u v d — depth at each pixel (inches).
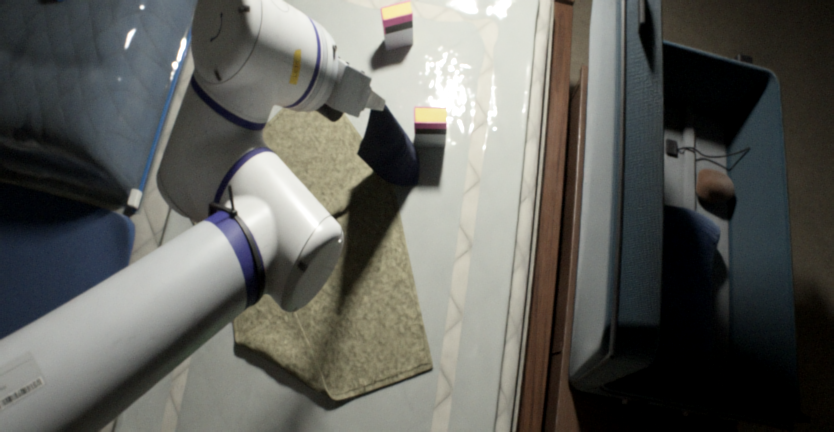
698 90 40.74
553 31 46.92
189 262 14.68
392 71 41.88
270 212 17.66
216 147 18.38
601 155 21.84
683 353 34.86
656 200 16.53
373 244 37.71
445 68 41.97
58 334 11.44
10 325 35.88
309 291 19.27
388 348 35.71
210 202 18.40
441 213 38.62
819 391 54.71
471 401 34.99
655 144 17.10
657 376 34.96
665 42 36.94
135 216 38.49
